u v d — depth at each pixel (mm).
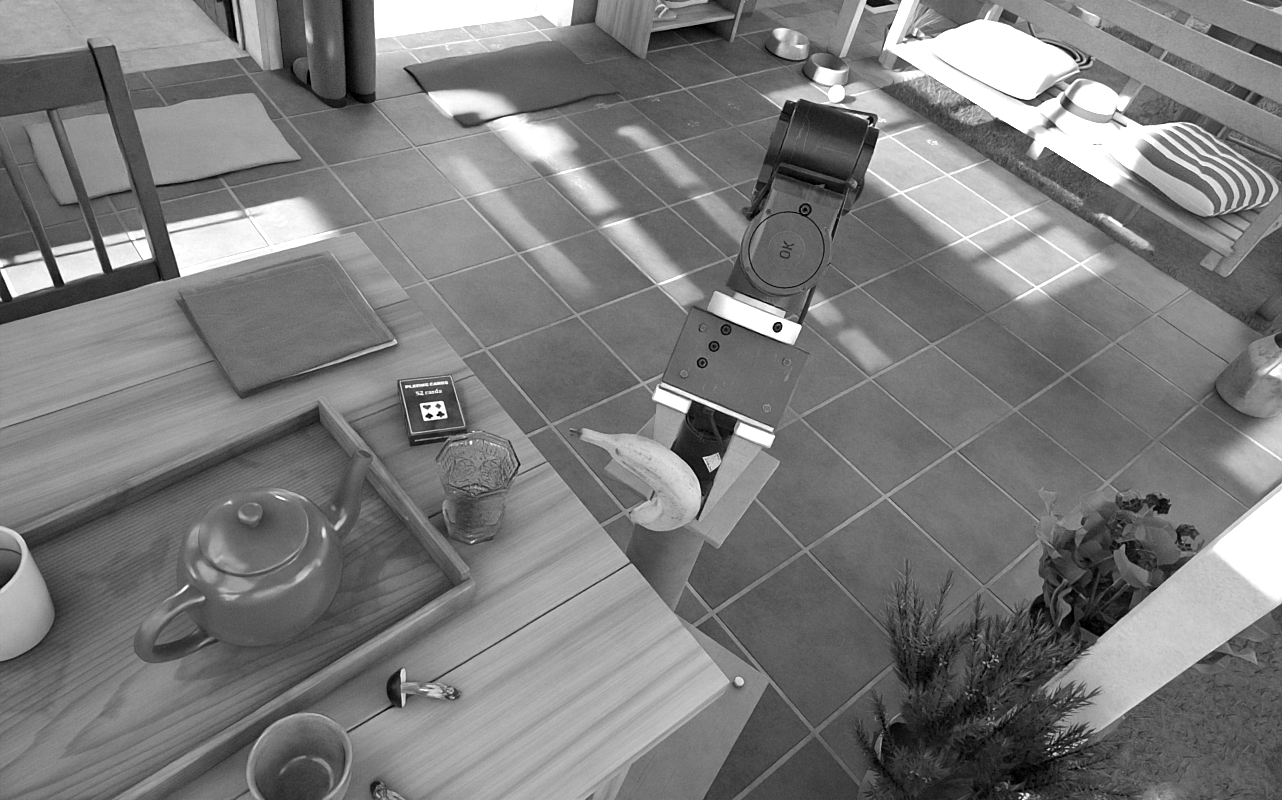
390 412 1017
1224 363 2772
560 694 818
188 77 2808
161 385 982
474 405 1049
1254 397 2560
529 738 784
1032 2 2941
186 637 745
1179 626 1212
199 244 2270
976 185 3293
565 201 2723
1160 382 2636
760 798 1544
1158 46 2710
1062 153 2558
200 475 901
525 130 2971
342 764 717
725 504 1074
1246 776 1759
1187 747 1778
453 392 1031
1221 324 2931
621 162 2945
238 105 2731
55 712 718
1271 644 2008
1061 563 1576
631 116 3176
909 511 2085
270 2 2783
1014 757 1233
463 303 2304
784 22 4057
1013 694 1201
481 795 743
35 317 1016
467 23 3444
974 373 2500
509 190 2707
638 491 1064
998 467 2247
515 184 2739
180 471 883
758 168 3086
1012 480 2224
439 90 3025
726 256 2683
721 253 2689
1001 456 2278
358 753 748
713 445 1035
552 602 883
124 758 704
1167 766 1739
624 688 834
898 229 2971
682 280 2554
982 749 1257
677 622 894
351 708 774
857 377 2393
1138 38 4851
